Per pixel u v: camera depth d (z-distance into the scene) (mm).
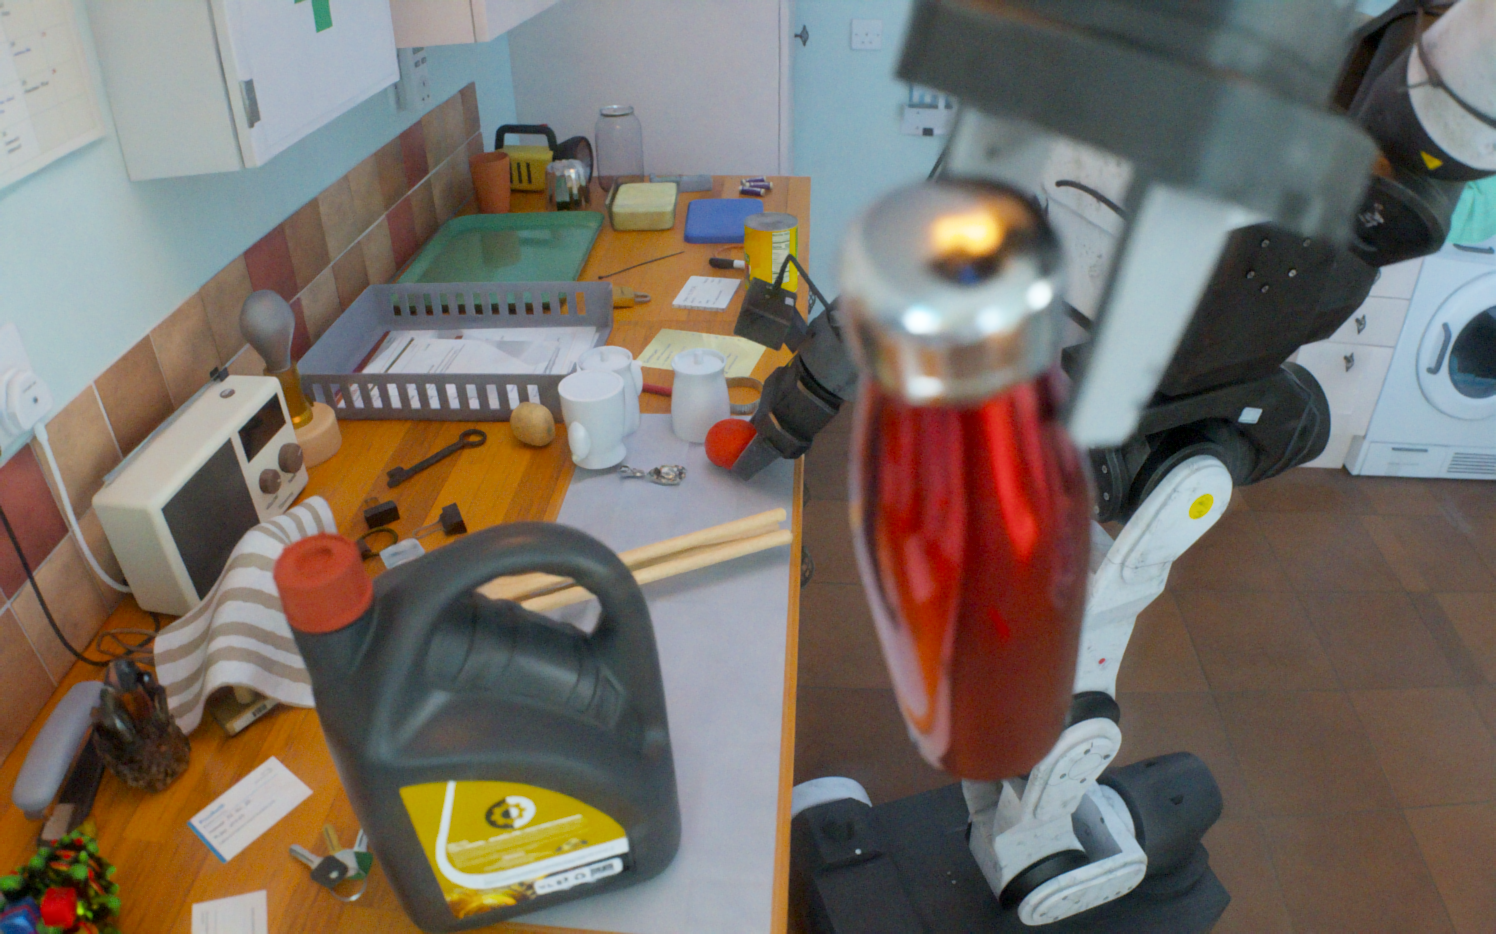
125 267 825
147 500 735
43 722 704
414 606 470
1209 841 1627
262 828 633
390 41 1055
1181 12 164
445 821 498
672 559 845
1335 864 1554
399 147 1428
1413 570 2220
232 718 697
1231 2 155
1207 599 2170
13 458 683
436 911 540
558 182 1630
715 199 1655
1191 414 820
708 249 1502
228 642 683
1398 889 1491
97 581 796
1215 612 2132
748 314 857
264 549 730
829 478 2606
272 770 677
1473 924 1408
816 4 2492
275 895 589
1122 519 915
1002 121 226
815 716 1923
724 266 1428
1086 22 181
